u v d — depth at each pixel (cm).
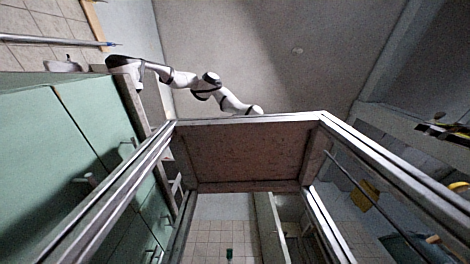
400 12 156.1
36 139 25.4
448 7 153.7
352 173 299.9
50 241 16.3
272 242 148.8
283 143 50.9
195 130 43.4
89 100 34.7
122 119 45.3
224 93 88.6
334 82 197.3
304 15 157.6
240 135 49.0
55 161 28.2
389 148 262.3
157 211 68.5
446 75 192.0
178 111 221.8
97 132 36.9
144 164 28.6
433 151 127.4
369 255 184.0
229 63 184.3
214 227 210.5
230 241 195.2
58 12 70.9
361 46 173.7
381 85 183.9
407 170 22.8
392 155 25.9
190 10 155.4
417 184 20.3
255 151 53.0
